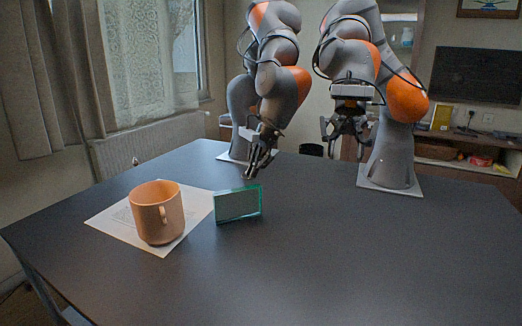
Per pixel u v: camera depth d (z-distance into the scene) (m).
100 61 1.324
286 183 1.061
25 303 1.150
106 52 1.624
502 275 0.543
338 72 0.577
